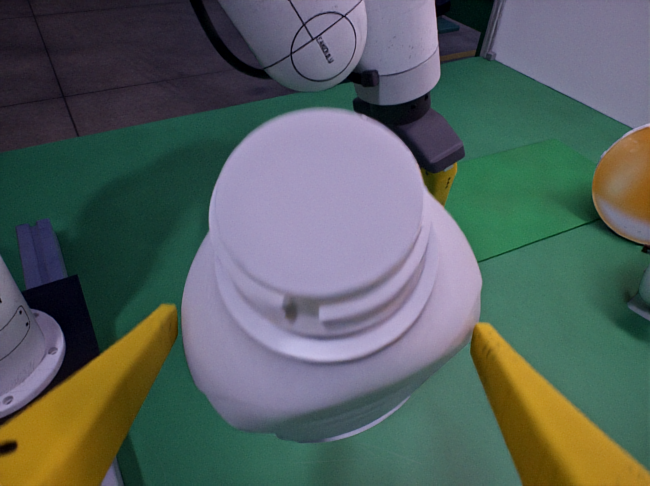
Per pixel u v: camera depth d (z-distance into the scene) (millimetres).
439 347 103
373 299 76
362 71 386
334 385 96
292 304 76
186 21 3787
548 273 663
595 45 1020
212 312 106
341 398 99
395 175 77
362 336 89
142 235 673
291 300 73
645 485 73
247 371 101
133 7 3965
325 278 71
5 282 395
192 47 3393
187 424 473
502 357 108
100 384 90
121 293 592
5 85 2796
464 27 4074
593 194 722
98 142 846
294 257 72
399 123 424
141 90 2849
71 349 475
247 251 73
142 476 434
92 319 560
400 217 74
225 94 2874
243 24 268
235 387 104
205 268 111
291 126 82
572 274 664
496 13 1184
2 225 672
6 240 650
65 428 78
